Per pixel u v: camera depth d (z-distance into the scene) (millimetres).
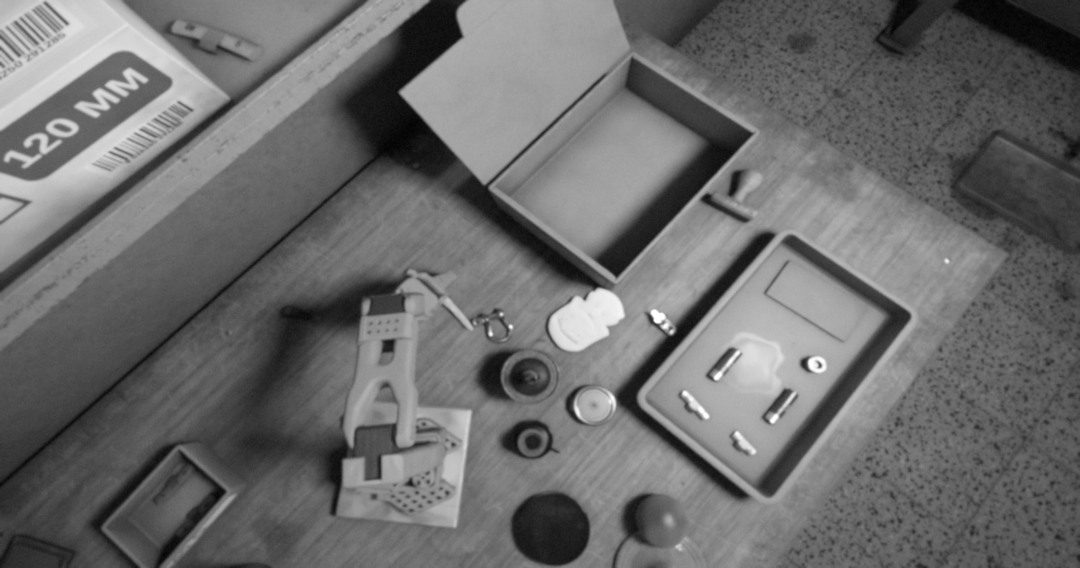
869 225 827
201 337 815
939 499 1448
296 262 847
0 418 686
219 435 769
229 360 803
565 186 864
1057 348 1557
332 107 745
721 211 844
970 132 1782
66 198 322
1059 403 1511
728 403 750
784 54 1906
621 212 846
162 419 780
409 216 863
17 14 279
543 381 717
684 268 818
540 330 797
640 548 695
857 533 1431
